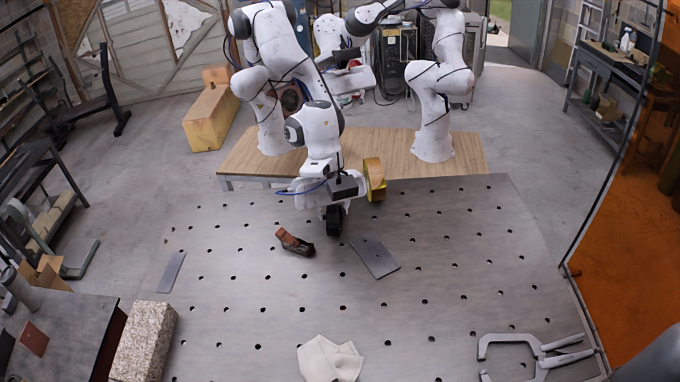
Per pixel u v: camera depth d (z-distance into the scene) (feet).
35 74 11.411
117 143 11.521
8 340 2.105
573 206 7.033
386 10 3.105
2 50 8.928
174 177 9.273
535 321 2.274
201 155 10.036
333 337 2.394
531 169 8.216
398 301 2.584
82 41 12.034
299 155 4.585
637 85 6.497
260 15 2.700
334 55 3.106
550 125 9.875
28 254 5.934
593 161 8.273
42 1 9.979
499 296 2.499
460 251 2.898
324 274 2.849
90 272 6.647
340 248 3.056
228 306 2.653
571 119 10.141
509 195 3.382
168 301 2.704
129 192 8.938
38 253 6.308
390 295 2.634
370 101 11.770
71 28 11.467
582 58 8.822
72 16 11.079
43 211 7.420
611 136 8.256
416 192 3.547
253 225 3.369
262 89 3.997
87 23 11.445
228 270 2.947
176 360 2.271
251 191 3.789
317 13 11.807
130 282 6.413
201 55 13.374
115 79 13.581
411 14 12.275
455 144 4.502
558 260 5.961
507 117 10.369
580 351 1.996
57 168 10.773
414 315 2.474
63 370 2.087
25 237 6.562
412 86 3.762
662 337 1.753
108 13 11.421
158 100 14.350
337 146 2.750
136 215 8.111
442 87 3.546
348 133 4.918
